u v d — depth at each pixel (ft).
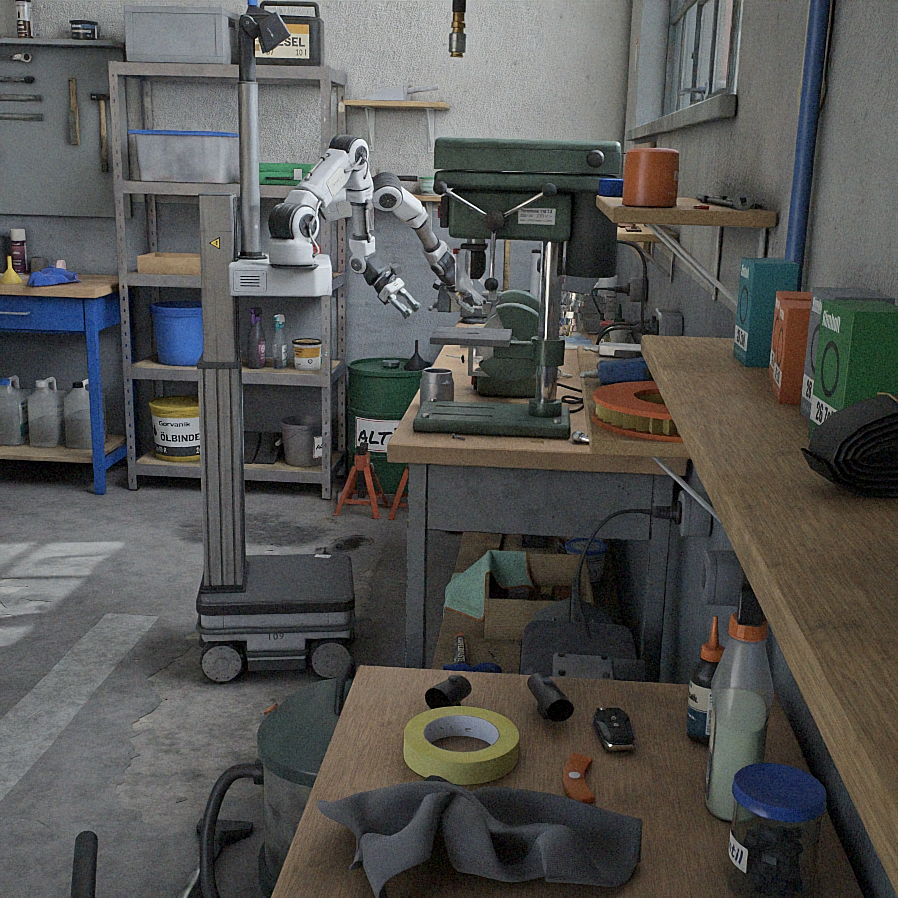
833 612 1.563
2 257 16.934
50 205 16.866
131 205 16.822
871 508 2.047
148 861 7.932
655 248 10.671
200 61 15.125
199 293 17.089
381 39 15.990
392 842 3.091
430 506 7.728
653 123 10.300
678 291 8.668
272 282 9.681
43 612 12.119
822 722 1.345
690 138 8.399
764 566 1.742
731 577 5.485
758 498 2.089
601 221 7.550
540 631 6.921
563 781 3.694
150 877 7.759
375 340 17.047
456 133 16.224
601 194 6.758
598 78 15.883
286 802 7.034
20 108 16.556
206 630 10.410
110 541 14.359
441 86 16.079
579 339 12.046
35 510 15.507
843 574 1.711
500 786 3.693
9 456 16.269
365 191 10.214
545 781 3.730
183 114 16.454
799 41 4.809
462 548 12.855
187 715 9.997
